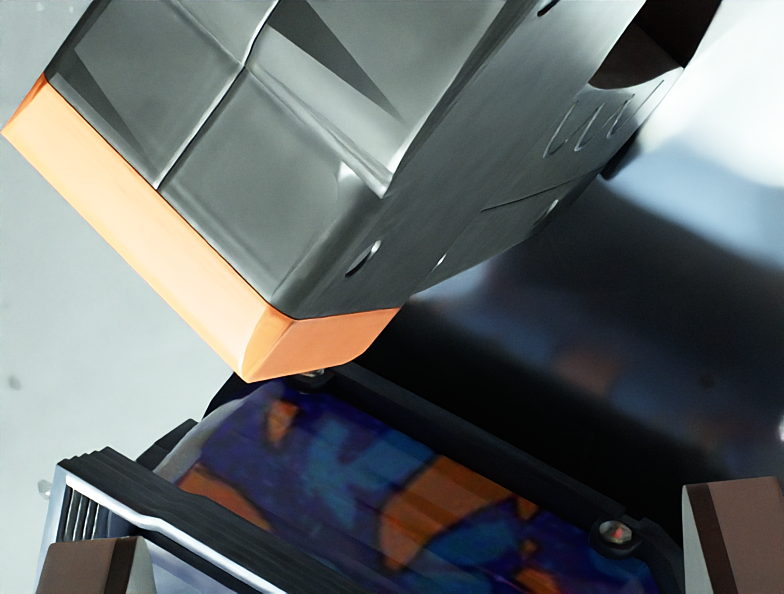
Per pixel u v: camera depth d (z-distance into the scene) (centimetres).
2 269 47.0
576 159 34.5
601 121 33.7
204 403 45.2
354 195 23.6
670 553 38.4
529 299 39.8
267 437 39.9
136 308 45.3
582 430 40.3
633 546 38.1
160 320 45.0
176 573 37.6
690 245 37.6
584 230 38.7
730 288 37.5
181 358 45.1
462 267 33.7
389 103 22.7
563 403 40.3
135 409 46.4
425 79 22.4
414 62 22.4
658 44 36.5
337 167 23.5
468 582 37.6
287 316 24.5
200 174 24.3
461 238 31.7
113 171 24.8
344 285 25.2
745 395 38.1
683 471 39.4
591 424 40.1
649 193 37.7
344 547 38.0
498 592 37.5
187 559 37.5
